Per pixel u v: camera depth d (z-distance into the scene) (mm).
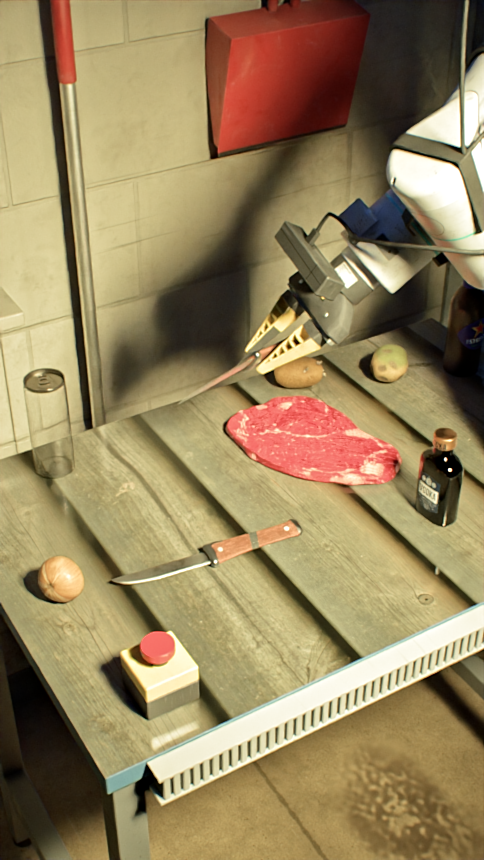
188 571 1479
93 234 1902
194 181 1951
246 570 1479
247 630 1389
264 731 1265
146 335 2070
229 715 1280
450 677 2454
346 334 1338
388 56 2024
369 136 2097
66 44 1643
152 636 1275
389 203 1310
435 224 1182
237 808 2187
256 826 2153
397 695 2414
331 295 1286
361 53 1902
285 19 1806
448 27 2060
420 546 1513
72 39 1648
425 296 2398
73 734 1289
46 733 2344
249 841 2127
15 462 1681
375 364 1816
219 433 1734
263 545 1519
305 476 1627
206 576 1470
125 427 1751
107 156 1840
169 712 1285
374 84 2041
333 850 2108
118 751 1241
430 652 1361
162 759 1235
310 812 2177
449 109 1154
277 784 2232
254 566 1485
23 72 1695
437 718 2362
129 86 1796
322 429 1709
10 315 1717
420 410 1778
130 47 1762
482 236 1196
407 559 1492
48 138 1771
